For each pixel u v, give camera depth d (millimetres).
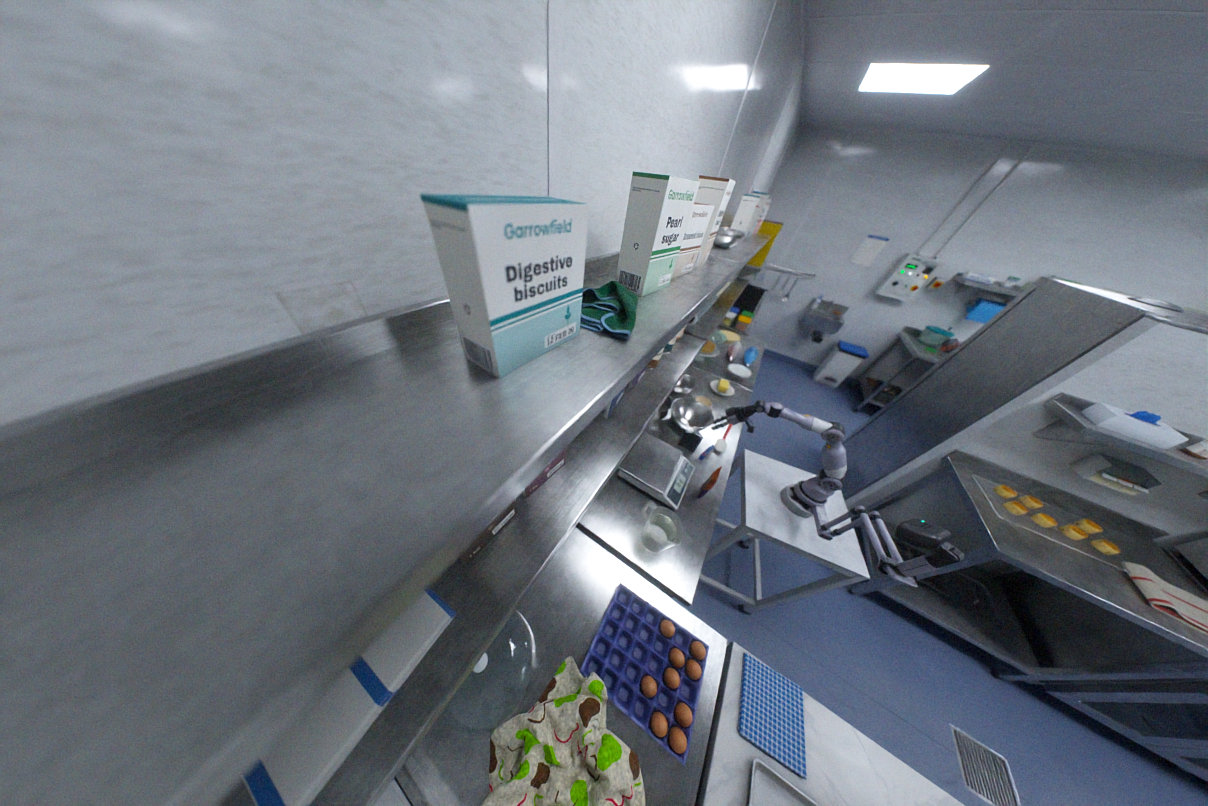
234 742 105
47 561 139
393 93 245
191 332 210
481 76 297
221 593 140
